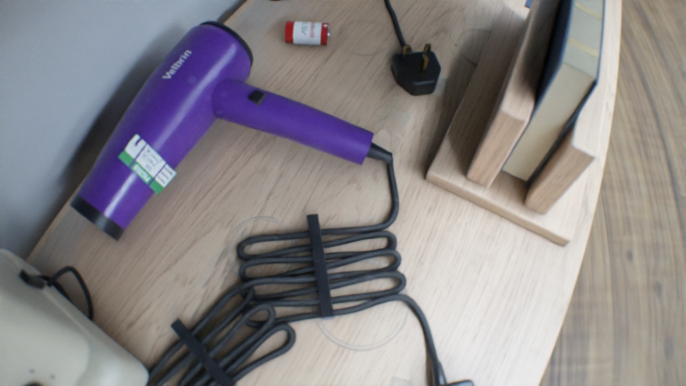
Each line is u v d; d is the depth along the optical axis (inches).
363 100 18.20
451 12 20.95
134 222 15.63
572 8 11.87
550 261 14.86
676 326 19.06
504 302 14.21
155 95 14.64
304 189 16.28
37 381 8.24
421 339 13.71
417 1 21.30
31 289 9.94
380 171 16.62
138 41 17.51
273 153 17.00
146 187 14.63
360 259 14.64
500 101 12.97
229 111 15.67
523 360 13.23
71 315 11.42
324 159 16.87
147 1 16.78
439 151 16.30
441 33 20.18
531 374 12.98
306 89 18.48
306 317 13.85
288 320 13.80
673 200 22.91
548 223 14.89
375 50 19.57
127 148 13.97
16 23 11.37
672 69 28.65
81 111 16.28
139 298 14.28
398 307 14.23
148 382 12.92
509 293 14.36
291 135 15.75
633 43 29.73
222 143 17.23
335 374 13.21
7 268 9.62
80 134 16.78
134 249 15.13
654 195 23.10
